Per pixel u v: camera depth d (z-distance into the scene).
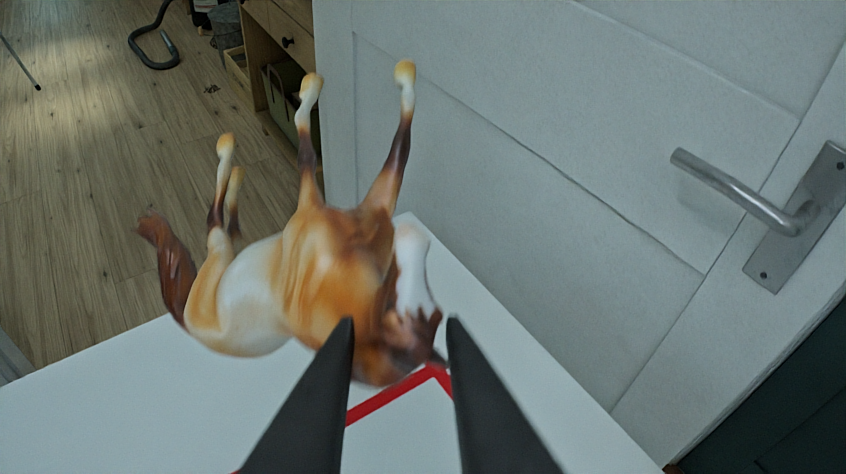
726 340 0.550
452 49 0.721
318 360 0.155
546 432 0.579
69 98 2.364
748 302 0.510
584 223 0.670
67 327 1.471
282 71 2.047
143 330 0.635
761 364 0.523
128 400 0.567
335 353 0.158
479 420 0.132
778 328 0.491
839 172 0.384
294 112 1.793
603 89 0.552
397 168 0.236
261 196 1.936
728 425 1.104
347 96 1.023
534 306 0.831
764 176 0.446
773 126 0.421
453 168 0.853
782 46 0.393
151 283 1.615
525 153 0.705
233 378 0.600
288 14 1.380
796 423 0.944
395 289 0.168
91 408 0.555
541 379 0.627
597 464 0.554
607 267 0.668
